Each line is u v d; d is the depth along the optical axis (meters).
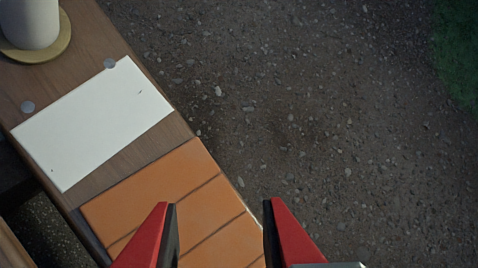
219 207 0.922
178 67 1.657
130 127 0.930
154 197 0.888
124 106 0.938
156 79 1.618
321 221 1.661
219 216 0.917
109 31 0.974
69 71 0.924
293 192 1.661
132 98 0.948
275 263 0.094
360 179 1.761
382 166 1.804
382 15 2.032
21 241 1.267
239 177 1.612
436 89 2.001
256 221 0.956
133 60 0.973
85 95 0.920
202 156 0.941
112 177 0.892
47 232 1.293
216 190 0.930
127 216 0.863
